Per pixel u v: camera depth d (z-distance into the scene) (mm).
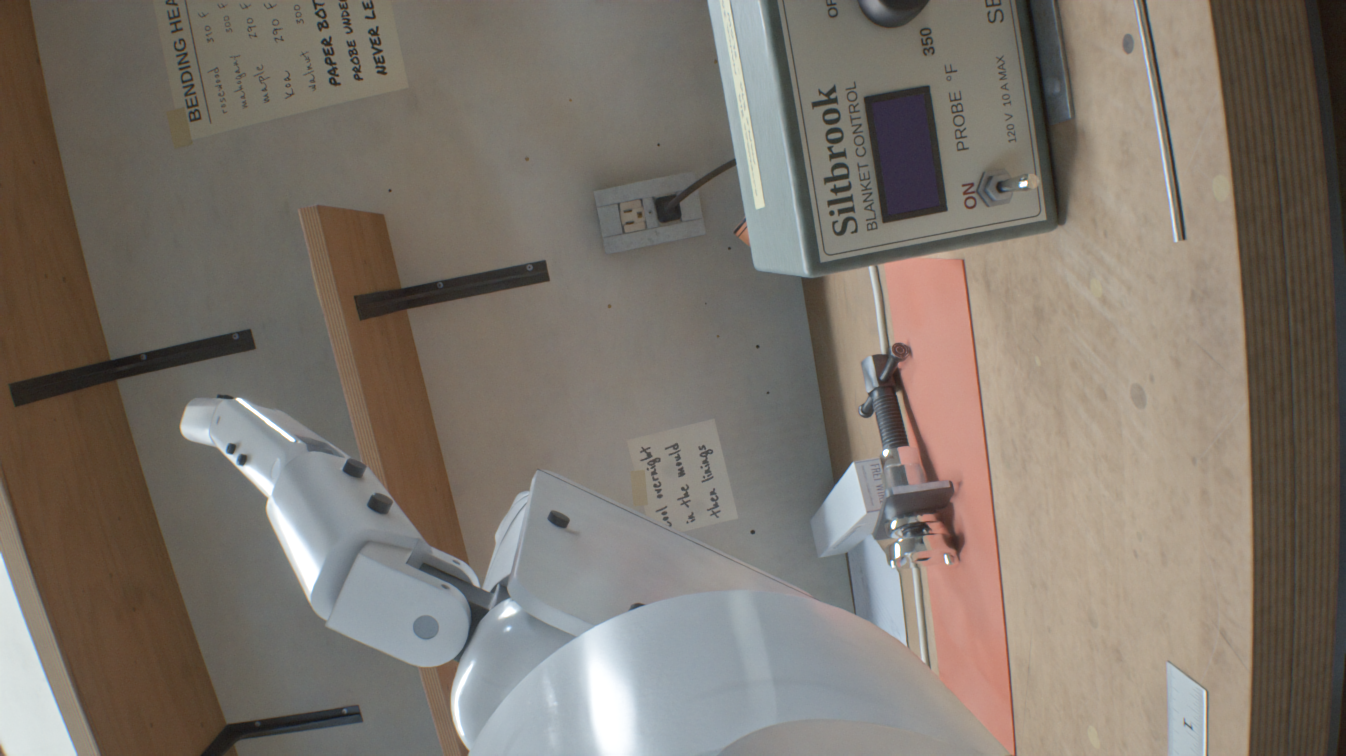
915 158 327
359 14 876
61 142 890
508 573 136
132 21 869
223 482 964
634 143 908
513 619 115
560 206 918
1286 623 255
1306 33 221
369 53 883
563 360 948
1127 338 305
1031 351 390
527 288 933
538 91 896
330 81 887
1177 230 257
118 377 937
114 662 834
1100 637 368
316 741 1026
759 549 993
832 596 1006
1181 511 288
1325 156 255
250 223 913
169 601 958
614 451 968
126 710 835
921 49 320
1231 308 241
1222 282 243
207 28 873
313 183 907
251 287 925
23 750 1024
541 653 111
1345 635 287
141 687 869
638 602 131
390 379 829
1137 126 270
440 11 878
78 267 899
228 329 933
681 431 965
